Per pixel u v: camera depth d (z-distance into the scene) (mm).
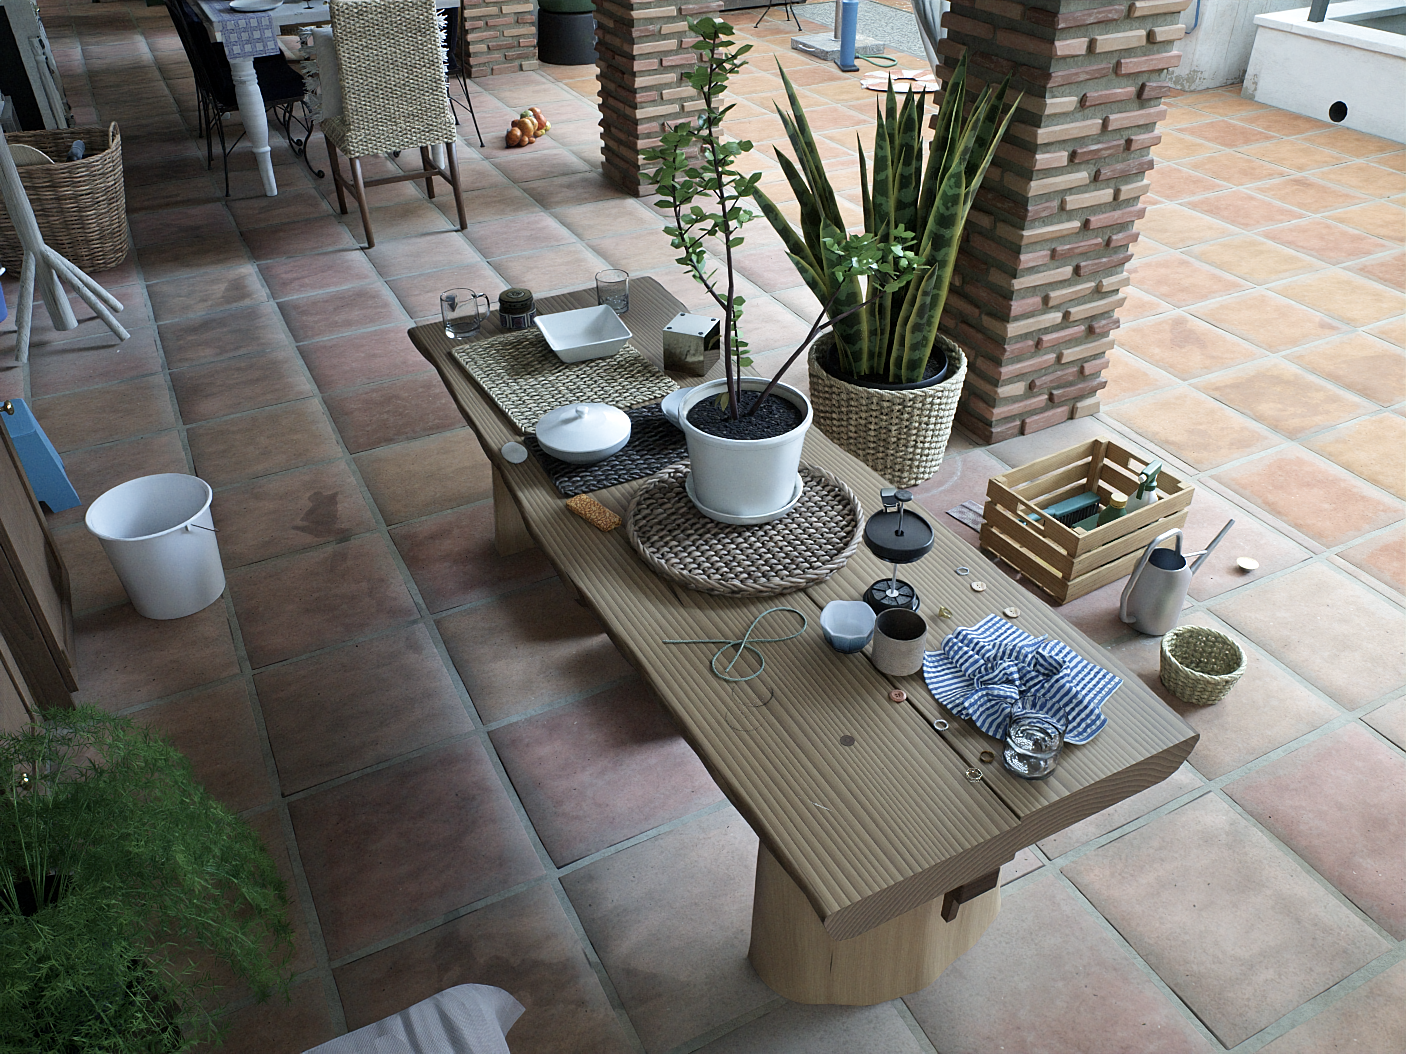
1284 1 6456
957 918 1867
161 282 4361
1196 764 2286
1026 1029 1823
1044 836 1563
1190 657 2511
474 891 2052
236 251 4617
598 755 2322
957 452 3282
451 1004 1407
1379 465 3200
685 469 2179
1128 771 1580
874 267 1991
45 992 1419
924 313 2806
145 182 5346
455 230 4792
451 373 2560
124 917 1614
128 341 3937
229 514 3054
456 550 2909
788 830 1487
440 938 1972
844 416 3000
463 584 2793
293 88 5080
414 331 2742
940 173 2749
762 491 1982
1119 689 1697
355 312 4119
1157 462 2734
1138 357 3765
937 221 2599
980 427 3322
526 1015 1852
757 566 1935
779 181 5272
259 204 5078
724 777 1566
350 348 3876
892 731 1632
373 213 4969
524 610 2708
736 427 1970
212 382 3680
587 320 2679
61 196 4196
